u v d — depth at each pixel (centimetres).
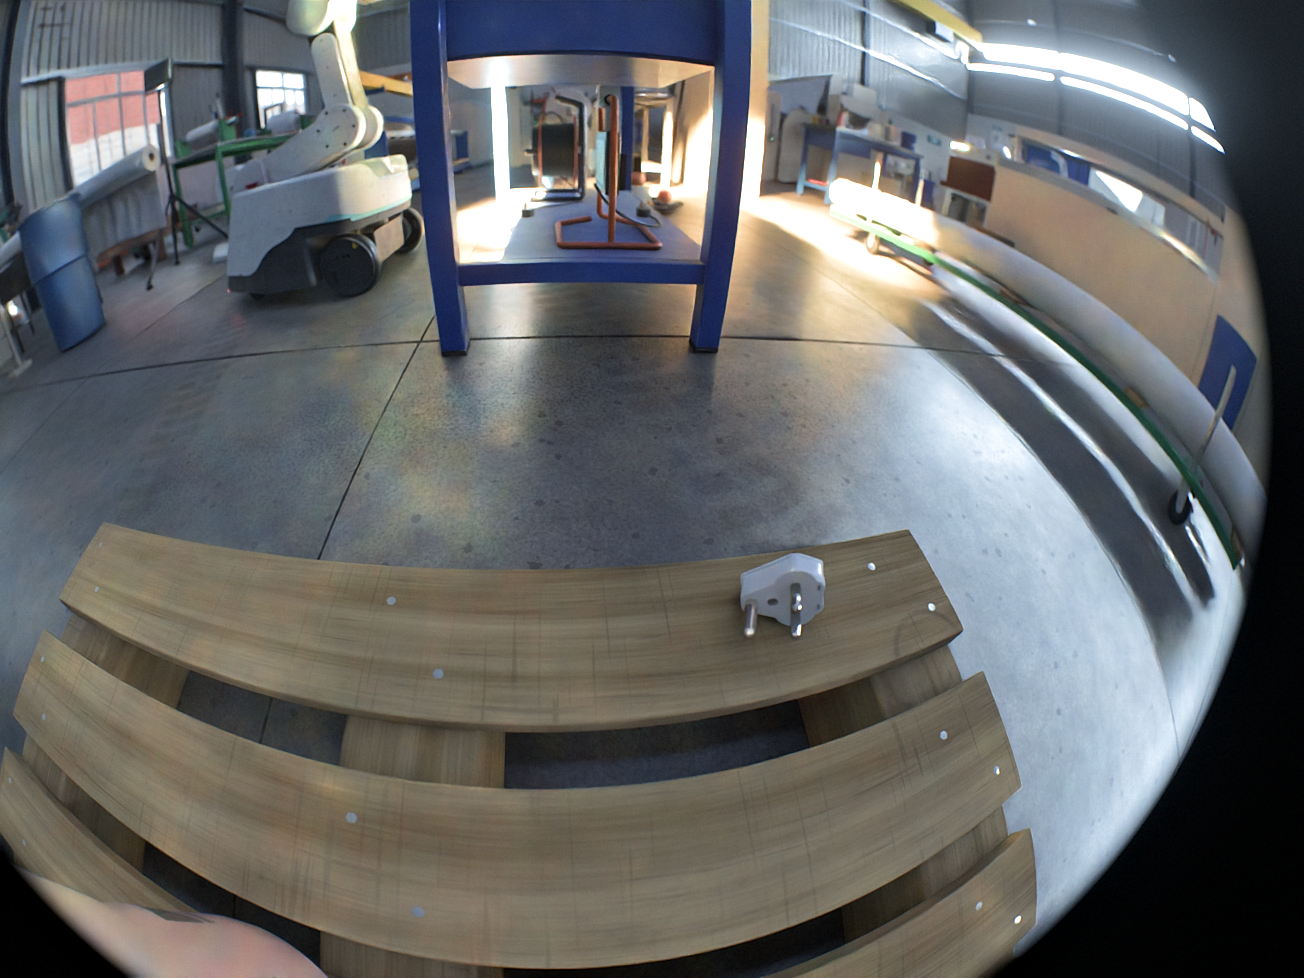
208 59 502.1
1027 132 192.9
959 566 39.3
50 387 84.1
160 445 60.5
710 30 51.5
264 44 663.7
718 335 82.1
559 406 69.6
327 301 114.4
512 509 52.1
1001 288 177.9
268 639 22.6
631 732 30.5
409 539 48.0
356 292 113.6
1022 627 29.2
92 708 13.3
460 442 62.5
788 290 119.3
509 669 22.8
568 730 21.0
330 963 6.6
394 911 10.1
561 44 54.1
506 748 29.4
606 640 24.4
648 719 20.2
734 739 28.9
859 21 819.5
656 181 366.0
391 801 15.6
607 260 75.1
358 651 23.0
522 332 91.9
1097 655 19.4
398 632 24.4
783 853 12.3
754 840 13.4
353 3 84.8
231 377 80.2
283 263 104.6
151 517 46.5
